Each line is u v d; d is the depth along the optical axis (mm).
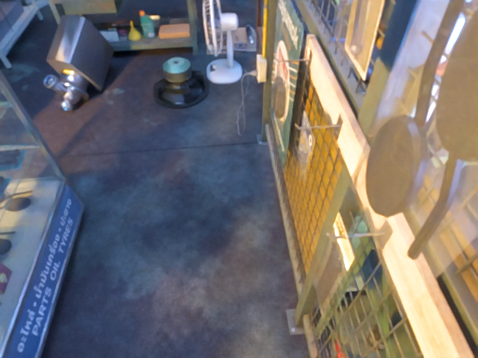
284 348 1295
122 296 1440
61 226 1445
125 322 1367
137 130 2182
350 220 750
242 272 1508
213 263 1540
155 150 2052
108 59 2461
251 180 1878
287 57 1134
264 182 1867
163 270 1519
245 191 1825
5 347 1039
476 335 345
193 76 2404
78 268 1531
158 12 3437
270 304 1410
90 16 3099
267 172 1918
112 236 1643
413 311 411
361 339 910
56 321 1373
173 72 2251
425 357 391
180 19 3039
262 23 3234
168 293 1447
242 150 2043
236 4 3552
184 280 1486
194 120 2244
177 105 2332
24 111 1225
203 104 2364
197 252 1579
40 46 2972
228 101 2385
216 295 1439
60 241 1428
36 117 2286
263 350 1291
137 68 2702
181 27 2828
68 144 2098
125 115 2290
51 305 1324
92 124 2229
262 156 2006
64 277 1502
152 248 1596
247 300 1422
